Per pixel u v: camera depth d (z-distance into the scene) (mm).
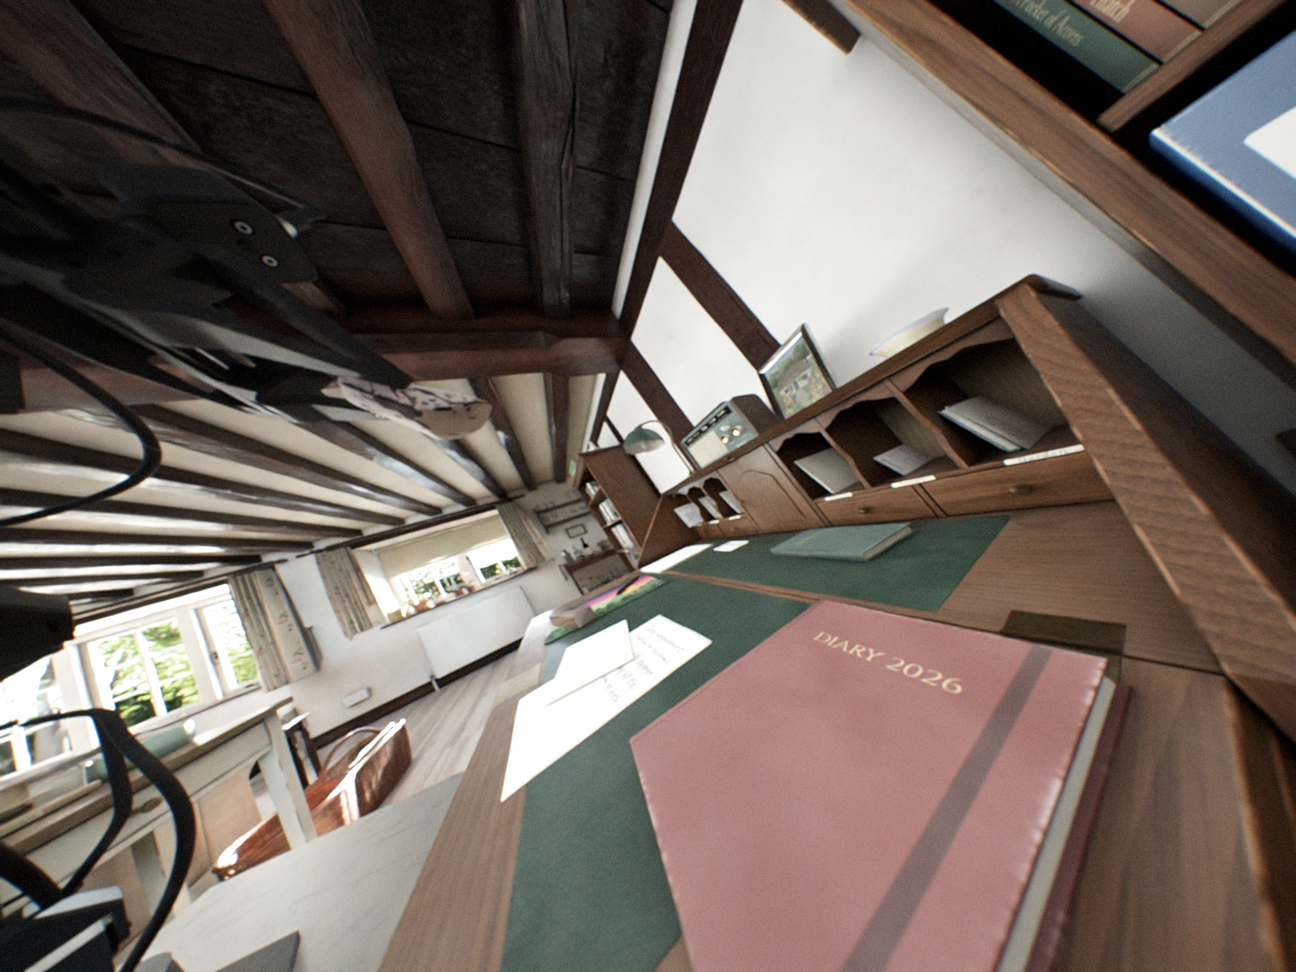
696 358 887
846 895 83
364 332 760
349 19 387
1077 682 115
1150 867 77
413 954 120
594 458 1632
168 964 191
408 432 1448
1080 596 171
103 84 371
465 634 2471
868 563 324
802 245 524
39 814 543
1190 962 64
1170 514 127
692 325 835
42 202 83
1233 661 103
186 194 122
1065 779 90
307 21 379
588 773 179
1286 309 161
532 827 157
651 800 133
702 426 744
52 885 157
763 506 657
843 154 428
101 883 679
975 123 284
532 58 475
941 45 206
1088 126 180
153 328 92
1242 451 282
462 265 791
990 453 363
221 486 1243
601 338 1069
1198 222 168
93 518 1120
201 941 270
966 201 362
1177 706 107
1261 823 78
